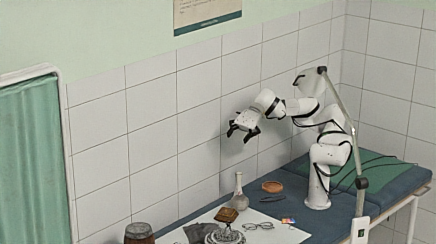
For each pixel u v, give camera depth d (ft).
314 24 12.528
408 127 12.929
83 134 9.506
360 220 8.846
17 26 8.304
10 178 7.754
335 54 13.296
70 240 8.621
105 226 10.322
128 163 10.272
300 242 10.496
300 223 10.967
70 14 8.784
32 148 7.842
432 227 13.214
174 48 10.245
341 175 12.368
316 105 11.669
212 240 9.774
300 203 11.533
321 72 9.276
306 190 11.936
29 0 8.315
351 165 12.708
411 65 12.510
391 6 12.436
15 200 7.866
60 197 8.375
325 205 11.369
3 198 7.791
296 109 11.443
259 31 11.498
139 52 9.787
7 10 8.149
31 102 7.627
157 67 10.111
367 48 13.031
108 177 10.072
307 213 11.238
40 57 8.660
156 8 9.767
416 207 12.638
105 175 10.018
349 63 13.404
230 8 10.821
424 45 12.221
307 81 9.467
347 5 13.053
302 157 13.103
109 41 9.352
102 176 9.983
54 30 8.687
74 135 9.400
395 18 12.452
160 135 10.574
